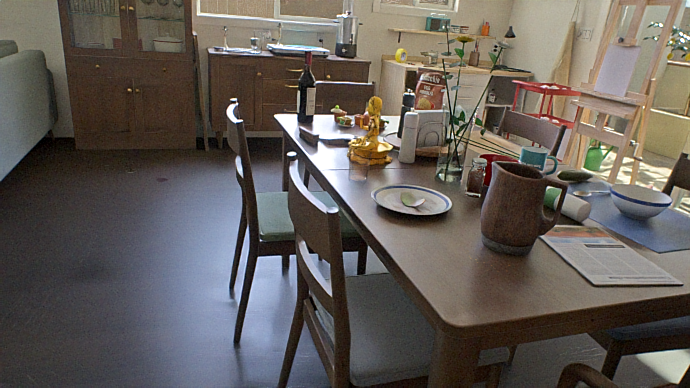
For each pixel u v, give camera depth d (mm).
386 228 1100
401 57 4602
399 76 4423
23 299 1962
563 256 1030
